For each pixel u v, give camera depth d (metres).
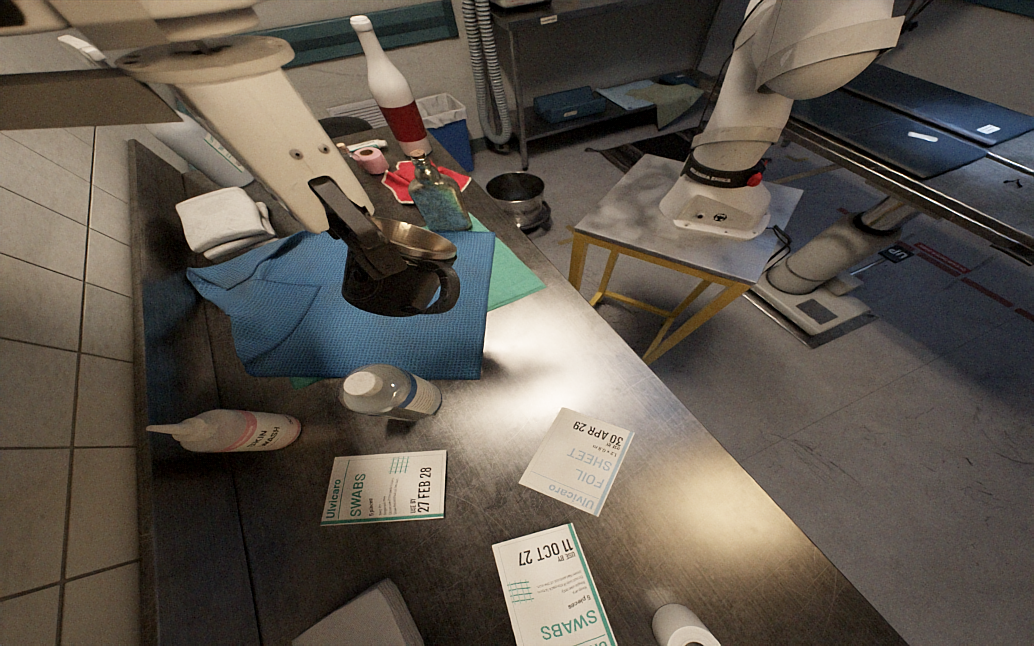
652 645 0.345
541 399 0.485
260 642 0.353
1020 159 0.868
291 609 0.366
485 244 0.644
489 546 0.393
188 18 0.130
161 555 0.320
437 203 0.571
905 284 1.643
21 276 0.371
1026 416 1.299
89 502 0.309
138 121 0.155
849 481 1.194
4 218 0.391
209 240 0.590
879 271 1.689
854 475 1.203
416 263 0.288
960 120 0.932
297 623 0.360
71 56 0.717
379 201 0.725
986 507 1.143
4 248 0.372
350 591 0.373
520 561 0.371
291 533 0.404
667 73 2.361
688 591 0.367
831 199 1.981
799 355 1.456
